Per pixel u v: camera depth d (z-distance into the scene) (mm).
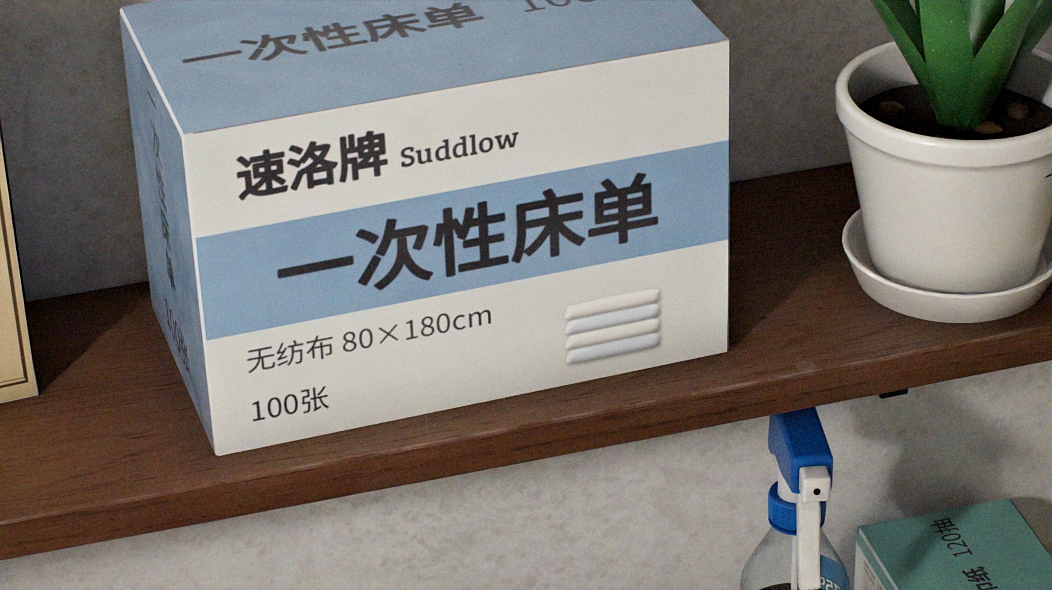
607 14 1279
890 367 1331
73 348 1360
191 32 1277
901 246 1346
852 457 1615
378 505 1534
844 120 1332
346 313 1254
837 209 1459
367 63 1240
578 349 1306
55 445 1283
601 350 1310
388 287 1254
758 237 1435
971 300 1338
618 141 1256
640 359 1320
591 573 1601
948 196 1311
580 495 1571
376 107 1207
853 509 1635
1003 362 1350
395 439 1278
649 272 1297
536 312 1287
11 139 1359
